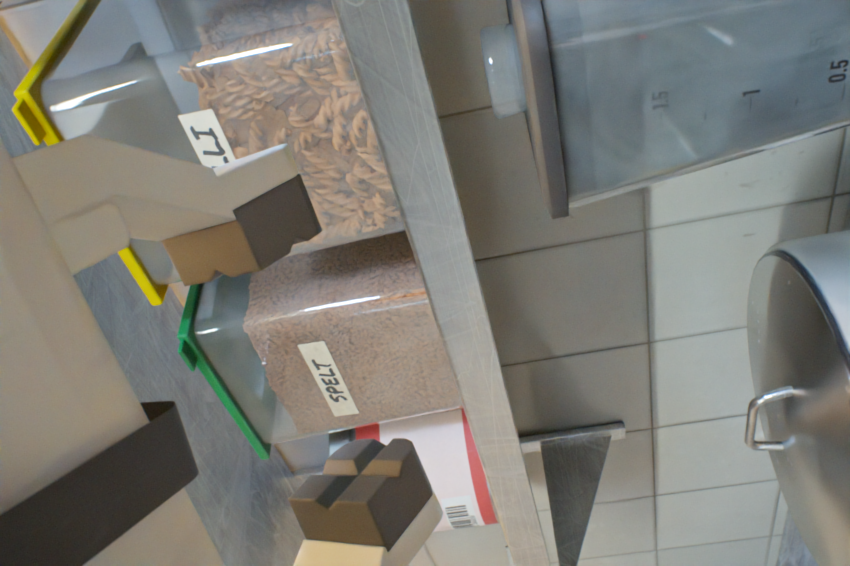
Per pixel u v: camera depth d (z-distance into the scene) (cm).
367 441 14.2
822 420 62.2
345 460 13.8
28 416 7.4
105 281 77.5
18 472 7.3
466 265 49.6
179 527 8.6
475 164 81.5
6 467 7.2
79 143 9.0
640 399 111.0
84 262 8.9
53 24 69.8
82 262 8.9
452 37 71.4
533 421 114.2
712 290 95.6
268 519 107.6
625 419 114.3
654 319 99.1
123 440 8.0
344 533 12.8
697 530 138.7
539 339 101.4
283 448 117.9
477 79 74.5
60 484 7.2
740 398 111.3
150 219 10.5
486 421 61.6
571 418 113.9
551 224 87.6
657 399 111.1
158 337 86.1
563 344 102.2
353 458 13.7
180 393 88.9
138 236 11.5
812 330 62.1
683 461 122.7
